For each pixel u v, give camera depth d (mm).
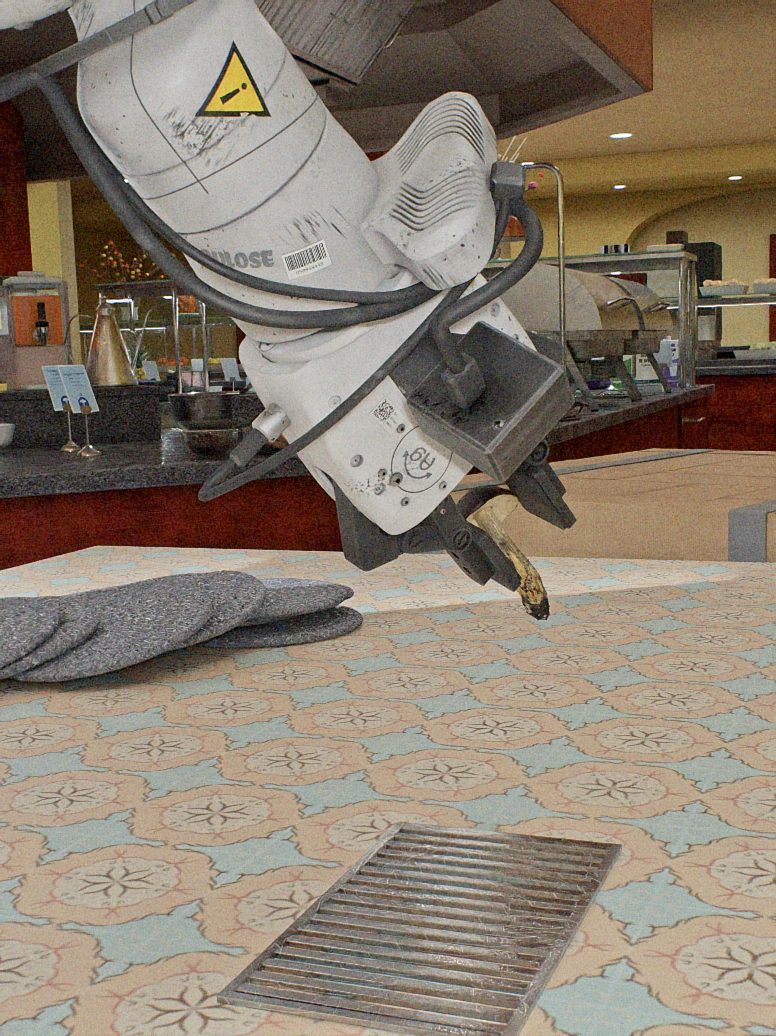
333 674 994
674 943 530
